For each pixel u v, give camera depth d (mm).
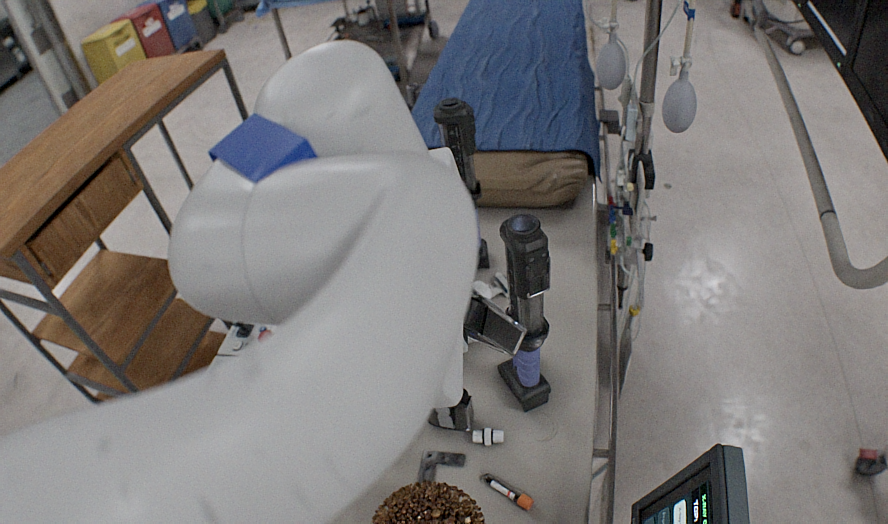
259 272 196
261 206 198
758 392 1510
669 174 2392
